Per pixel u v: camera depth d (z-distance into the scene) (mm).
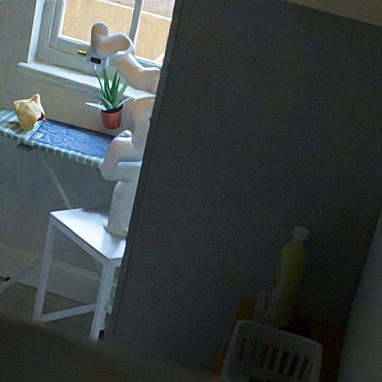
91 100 4686
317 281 2437
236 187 2409
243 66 2313
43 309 4865
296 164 2357
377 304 1738
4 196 4951
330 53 2257
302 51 2270
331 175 2346
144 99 3908
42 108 4756
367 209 2351
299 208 2389
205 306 2528
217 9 2285
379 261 1967
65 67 4782
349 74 2262
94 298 4988
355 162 2323
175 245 2494
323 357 2284
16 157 4868
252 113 2343
